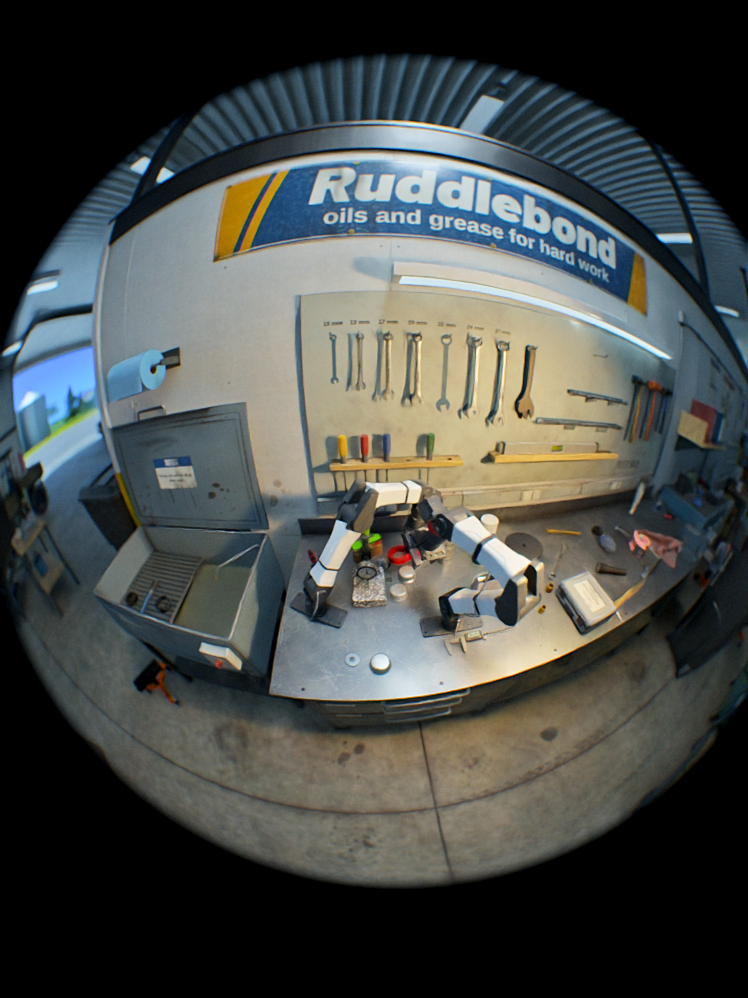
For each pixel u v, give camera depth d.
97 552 1.536
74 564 1.187
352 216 0.597
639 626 1.065
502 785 0.528
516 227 0.639
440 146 0.421
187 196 0.354
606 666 1.050
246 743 0.684
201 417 0.829
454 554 1.024
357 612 0.772
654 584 0.709
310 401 0.874
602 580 0.810
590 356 0.891
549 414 1.001
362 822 0.356
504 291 0.688
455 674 0.574
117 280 0.431
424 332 0.812
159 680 0.749
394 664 0.609
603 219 0.559
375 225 0.626
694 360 0.933
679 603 1.228
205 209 0.436
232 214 0.490
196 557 1.069
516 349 0.863
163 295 0.578
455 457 1.012
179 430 0.828
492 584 0.871
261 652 0.741
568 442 1.077
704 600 0.736
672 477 1.412
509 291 0.683
